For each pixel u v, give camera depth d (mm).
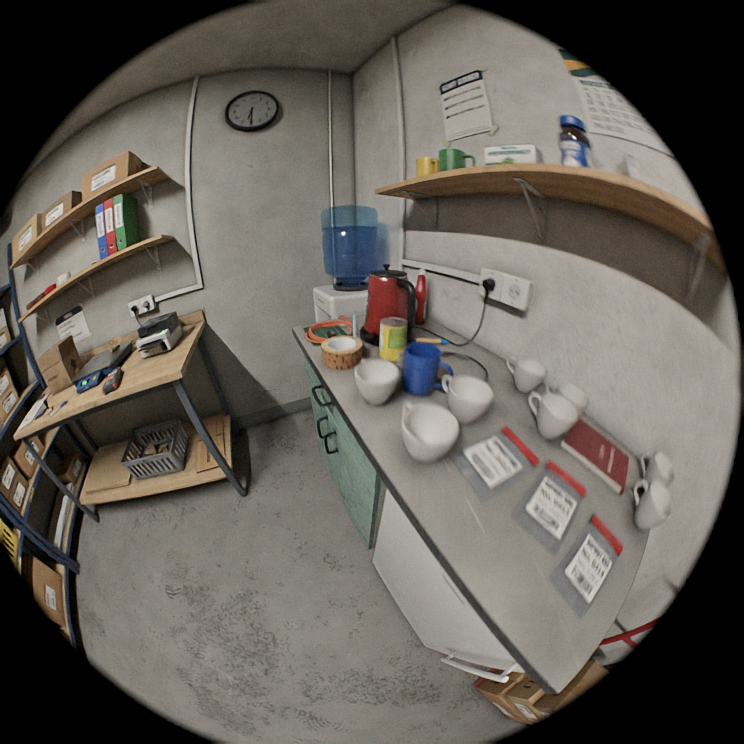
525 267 485
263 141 759
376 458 368
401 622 614
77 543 484
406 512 301
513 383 531
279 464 1375
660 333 178
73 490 702
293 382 1643
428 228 767
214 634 471
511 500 274
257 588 730
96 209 400
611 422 334
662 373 186
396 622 616
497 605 152
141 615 380
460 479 321
